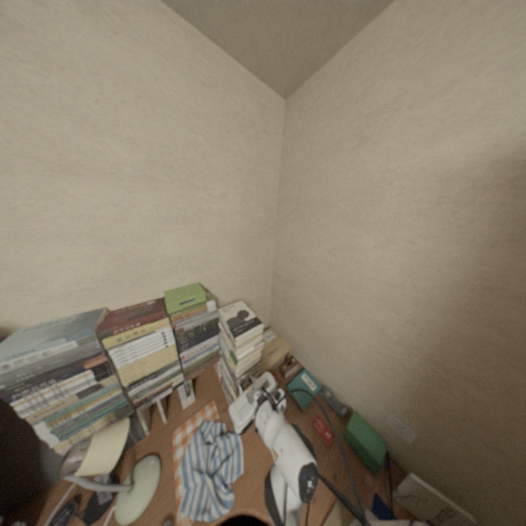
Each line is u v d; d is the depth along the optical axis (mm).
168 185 596
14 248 415
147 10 443
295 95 766
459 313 433
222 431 715
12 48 340
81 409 497
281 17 485
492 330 392
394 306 560
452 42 374
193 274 770
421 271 485
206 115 611
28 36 347
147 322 554
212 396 856
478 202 379
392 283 554
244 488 567
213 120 632
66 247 474
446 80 390
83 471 379
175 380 707
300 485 302
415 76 431
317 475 319
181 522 501
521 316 356
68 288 502
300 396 846
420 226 471
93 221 495
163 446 665
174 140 569
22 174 391
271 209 988
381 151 520
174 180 604
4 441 472
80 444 397
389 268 554
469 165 381
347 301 710
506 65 325
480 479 451
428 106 420
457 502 501
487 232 375
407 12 425
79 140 432
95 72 417
